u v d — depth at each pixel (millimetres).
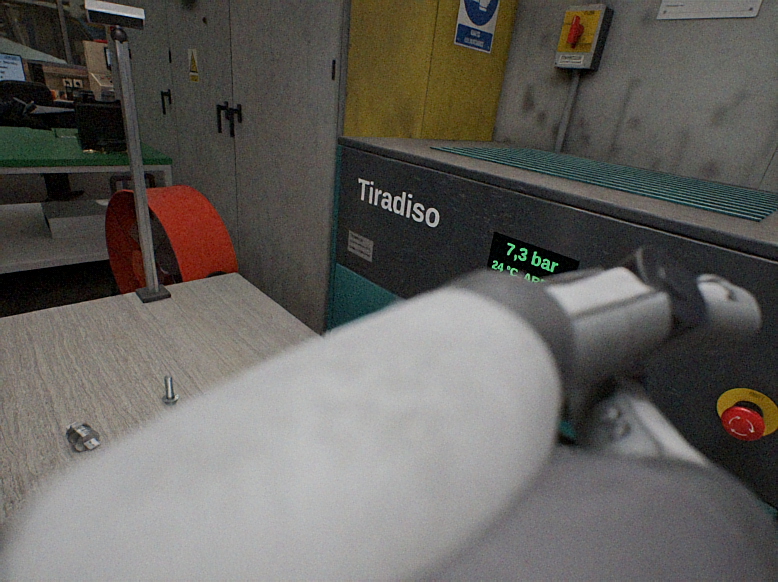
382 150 873
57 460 564
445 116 1298
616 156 1219
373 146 891
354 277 1034
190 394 707
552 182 681
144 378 730
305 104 1580
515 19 1349
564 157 1089
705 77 1039
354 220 988
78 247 2369
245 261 2258
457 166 747
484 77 1353
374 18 1273
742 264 486
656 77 1111
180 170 2693
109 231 1845
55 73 4997
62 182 3789
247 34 1774
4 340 781
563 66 1202
